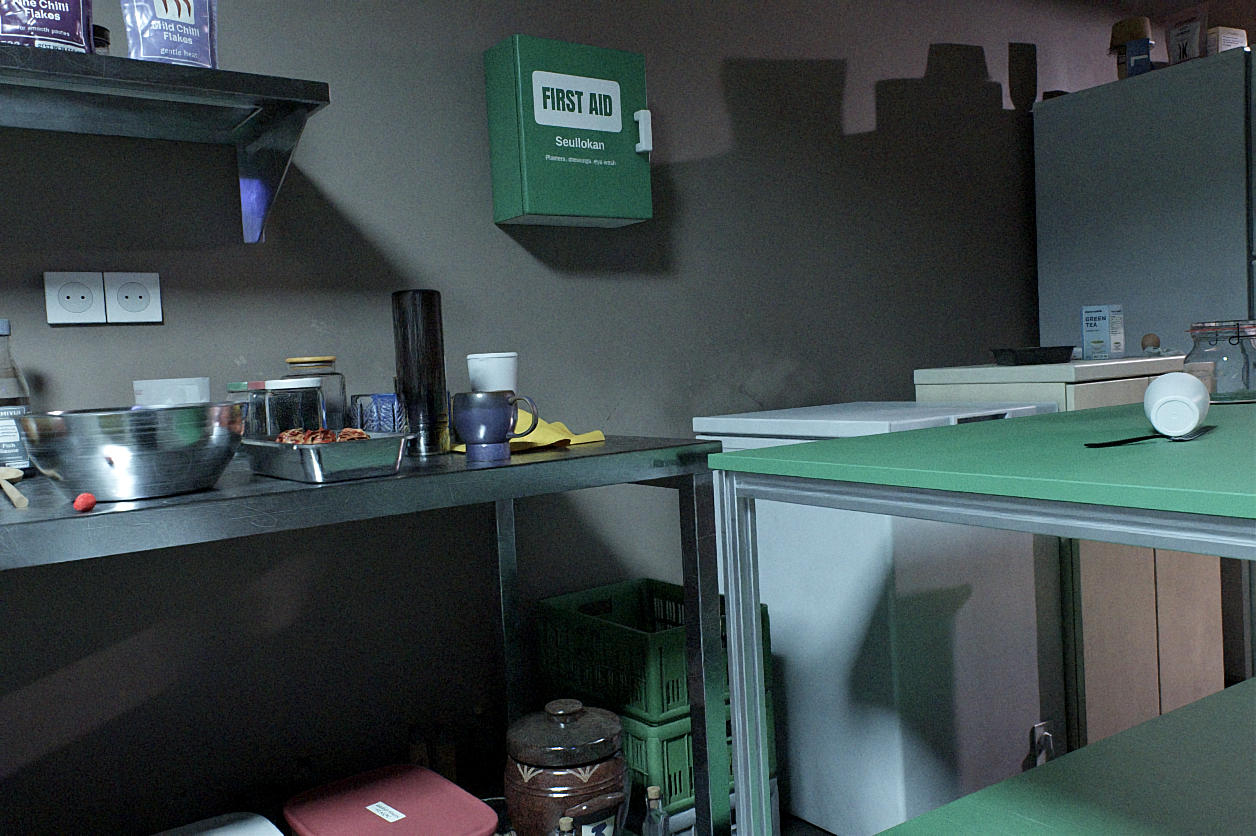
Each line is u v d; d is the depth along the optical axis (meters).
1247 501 0.888
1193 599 2.520
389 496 1.259
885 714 1.969
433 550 2.076
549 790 1.553
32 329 1.669
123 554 1.749
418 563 2.058
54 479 1.170
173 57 1.544
